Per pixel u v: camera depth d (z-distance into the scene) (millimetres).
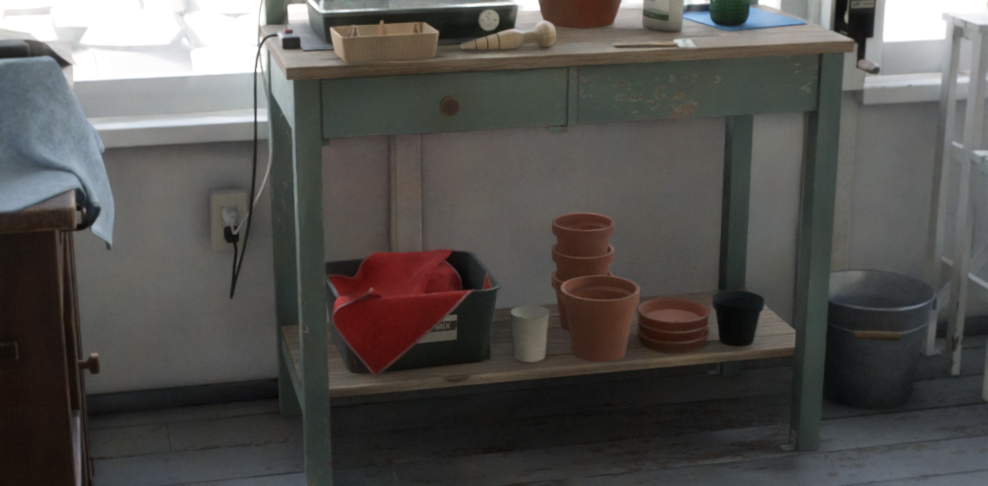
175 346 3425
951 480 3115
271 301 3444
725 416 3404
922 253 3761
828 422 3373
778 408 3442
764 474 3142
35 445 1778
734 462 3193
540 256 3551
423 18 2959
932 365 3670
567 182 3515
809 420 3219
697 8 3252
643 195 3563
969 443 3273
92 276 3342
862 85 3537
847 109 3596
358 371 3079
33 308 1734
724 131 3562
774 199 3637
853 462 3191
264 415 3415
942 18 3516
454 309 3079
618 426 3357
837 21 3476
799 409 3211
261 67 3160
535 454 3230
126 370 3417
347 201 3417
